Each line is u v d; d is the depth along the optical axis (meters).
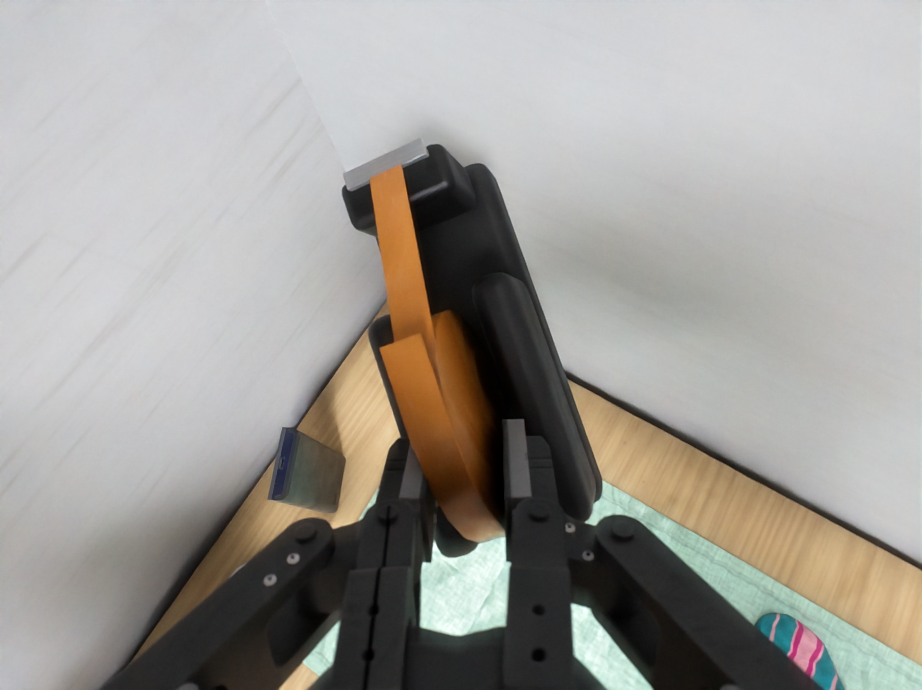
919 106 0.163
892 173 0.185
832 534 0.451
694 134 0.216
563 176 0.283
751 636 0.106
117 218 0.281
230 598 0.118
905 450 0.324
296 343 0.478
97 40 0.235
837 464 0.387
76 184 0.256
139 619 0.468
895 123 0.170
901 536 0.432
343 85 0.324
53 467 0.319
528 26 0.215
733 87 0.190
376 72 0.295
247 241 0.369
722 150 0.215
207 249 0.342
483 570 0.464
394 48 0.270
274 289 0.417
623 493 0.475
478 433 0.167
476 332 0.224
